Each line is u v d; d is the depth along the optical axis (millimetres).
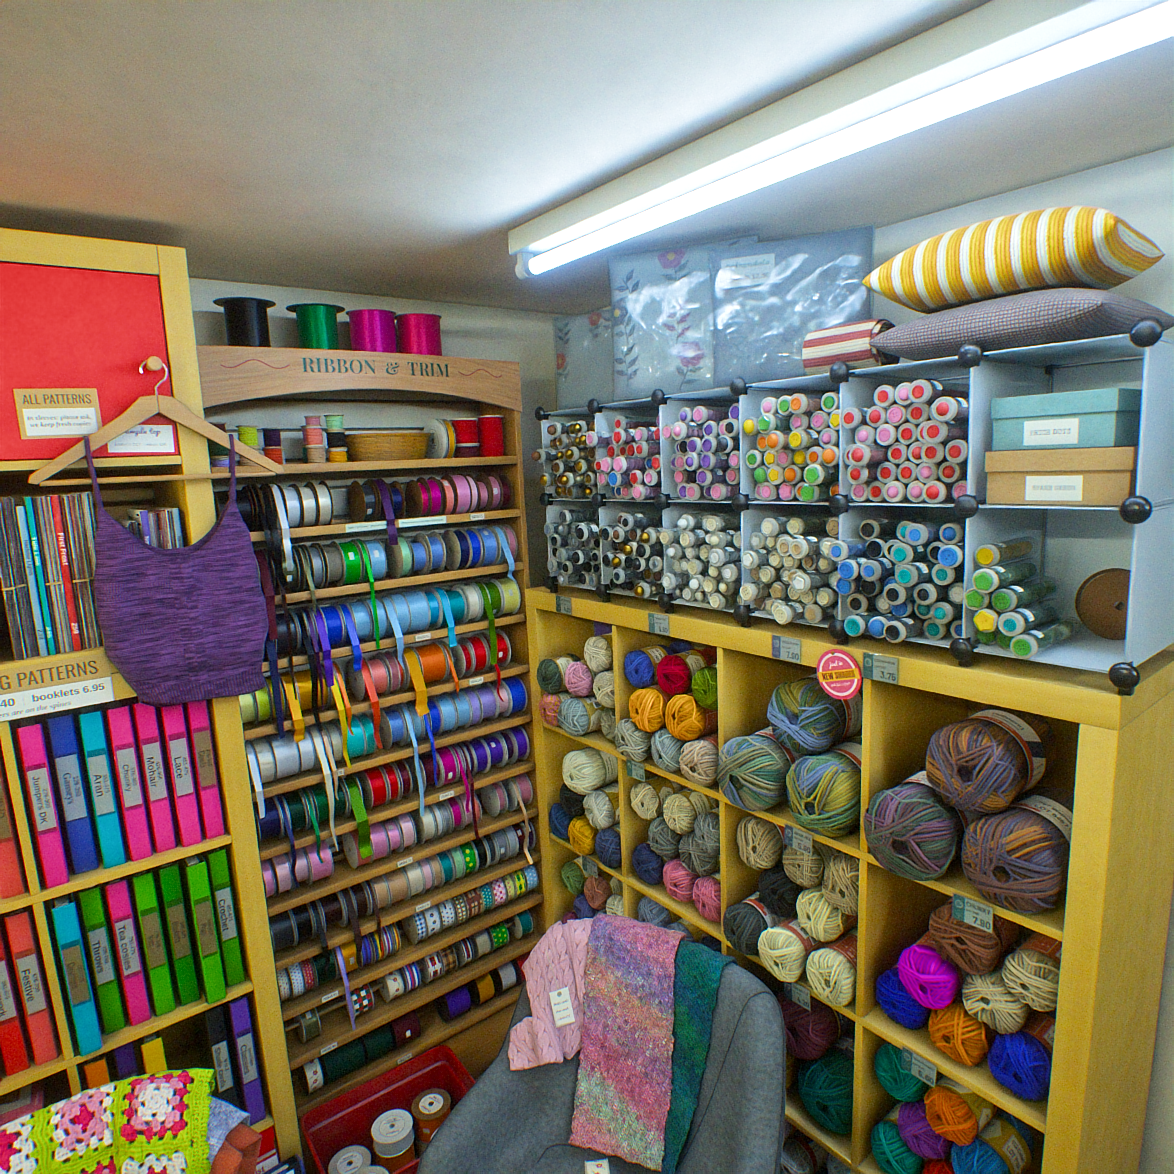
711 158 1113
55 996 1390
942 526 1221
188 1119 1202
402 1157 1825
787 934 1558
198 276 1753
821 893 1539
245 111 974
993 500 1140
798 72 941
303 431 1855
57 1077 1582
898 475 1288
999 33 791
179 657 1434
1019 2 772
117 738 1432
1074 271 1033
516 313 2326
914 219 1561
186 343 1423
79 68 843
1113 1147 1285
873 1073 1498
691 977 1517
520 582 2212
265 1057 1653
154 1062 1508
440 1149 1376
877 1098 1522
